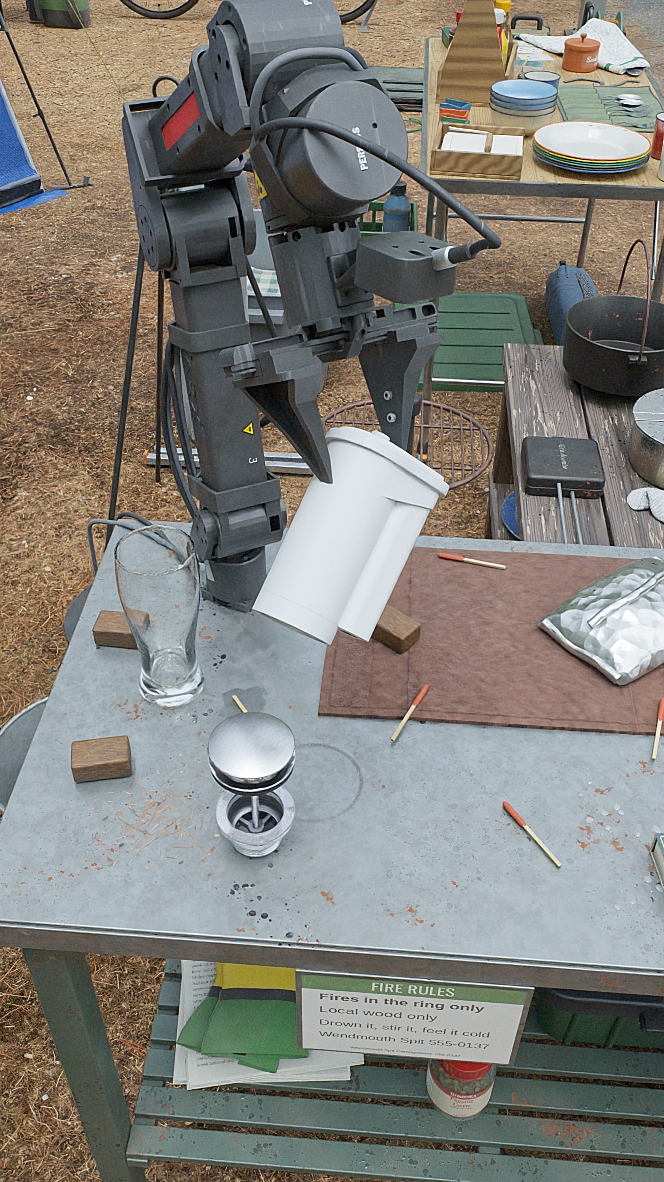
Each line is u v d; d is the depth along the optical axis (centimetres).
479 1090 115.9
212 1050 115.0
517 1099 116.1
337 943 76.5
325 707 93.7
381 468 66.5
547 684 96.1
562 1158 136.8
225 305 87.1
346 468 66.4
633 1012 110.8
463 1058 85.5
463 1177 109.9
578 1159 136.8
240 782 75.4
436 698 94.6
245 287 241.0
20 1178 134.1
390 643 98.9
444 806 86.0
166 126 77.8
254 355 62.3
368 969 77.8
